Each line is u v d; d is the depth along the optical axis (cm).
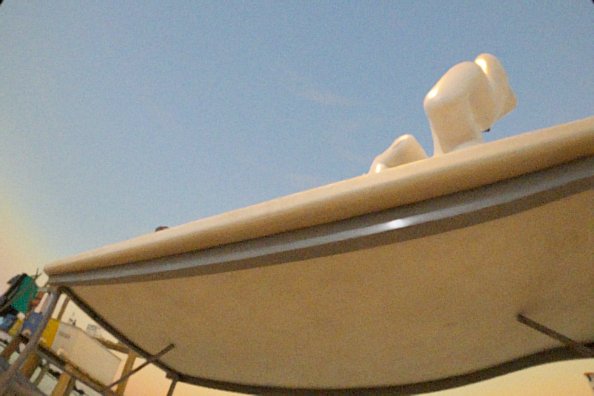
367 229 34.5
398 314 49.9
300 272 46.4
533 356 58.4
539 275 38.2
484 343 54.6
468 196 30.7
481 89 54.9
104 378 157.5
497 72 60.6
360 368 69.4
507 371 60.4
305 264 44.9
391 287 45.1
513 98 67.5
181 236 47.3
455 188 31.8
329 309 52.1
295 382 85.6
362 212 36.6
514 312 45.6
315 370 74.7
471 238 36.0
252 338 66.8
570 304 42.1
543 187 25.4
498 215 28.6
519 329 49.8
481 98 56.1
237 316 60.5
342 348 62.4
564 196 24.6
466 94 52.0
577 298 40.6
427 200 33.3
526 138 27.7
